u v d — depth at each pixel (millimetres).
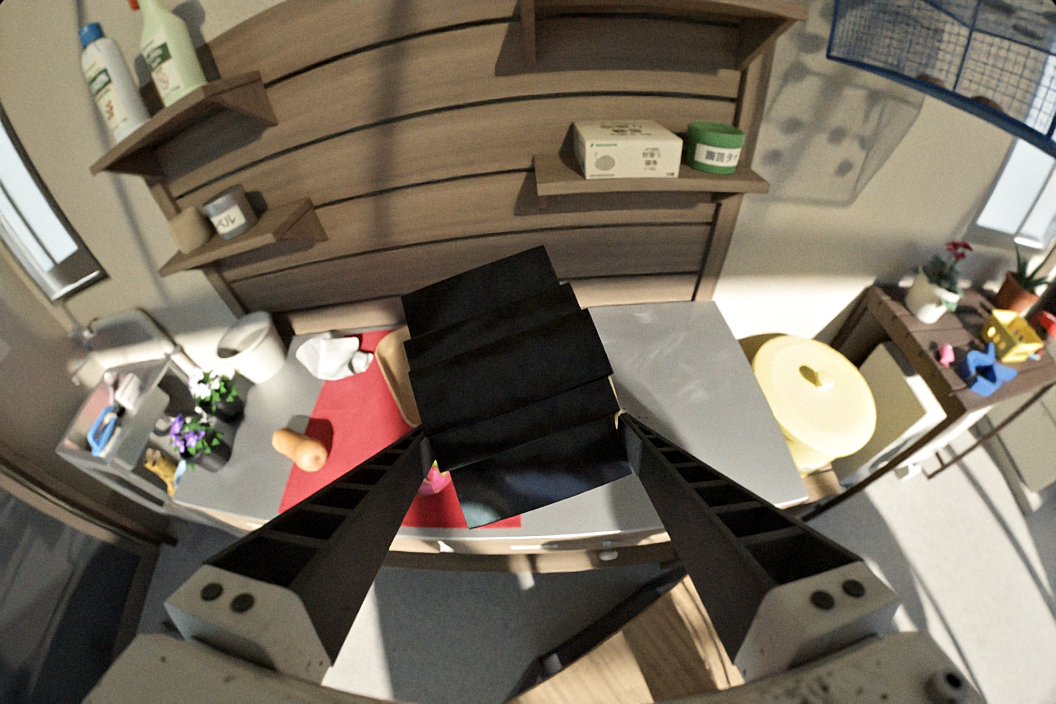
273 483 516
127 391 717
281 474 528
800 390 691
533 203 578
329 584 57
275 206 540
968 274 652
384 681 829
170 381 1031
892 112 395
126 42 261
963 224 532
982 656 428
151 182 437
